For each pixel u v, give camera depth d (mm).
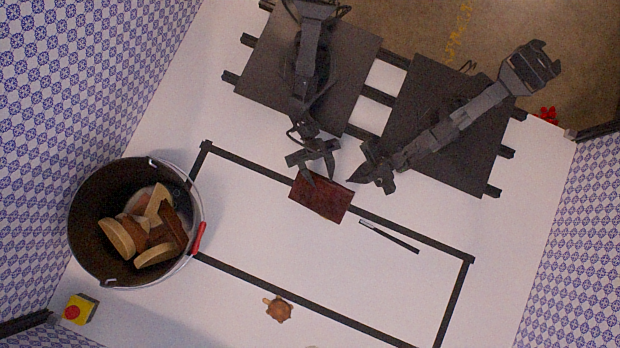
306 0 833
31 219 914
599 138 1213
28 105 763
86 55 867
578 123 2237
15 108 734
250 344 1161
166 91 1254
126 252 1069
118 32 943
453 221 1251
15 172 802
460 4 2298
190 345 1150
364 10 2254
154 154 1223
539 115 2229
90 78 914
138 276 1025
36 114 794
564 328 1030
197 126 1244
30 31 694
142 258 1052
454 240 1242
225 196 1218
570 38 2312
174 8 1147
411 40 2245
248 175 1232
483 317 1214
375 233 1230
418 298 1210
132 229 1033
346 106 1245
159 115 1241
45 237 997
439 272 1225
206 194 1215
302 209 1227
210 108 1254
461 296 1219
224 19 1300
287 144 1253
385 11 2261
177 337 1151
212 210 1210
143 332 1147
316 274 1202
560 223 1231
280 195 1229
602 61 2305
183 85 1260
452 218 1252
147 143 1226
